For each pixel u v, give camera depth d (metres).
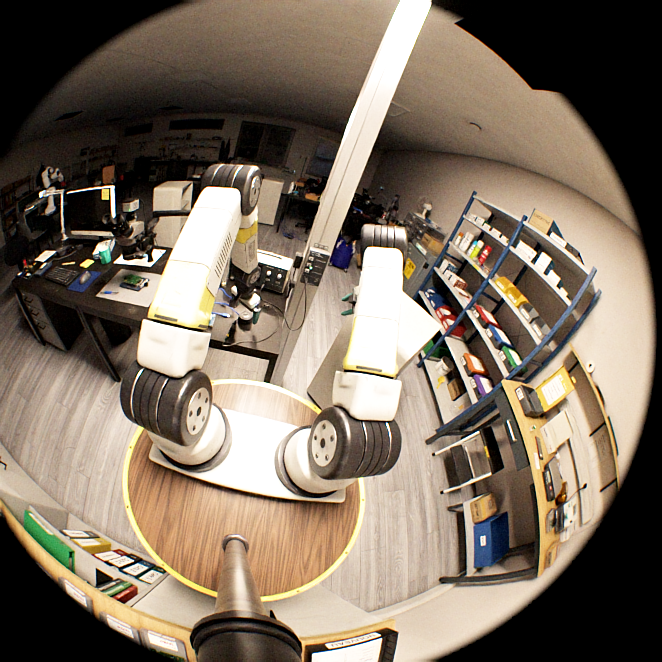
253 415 0.477
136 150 4.631
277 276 1.071
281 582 0.246
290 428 0.478
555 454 0.615
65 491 0.509
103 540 0.416
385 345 0.330
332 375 1.342
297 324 1.161
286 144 5.311
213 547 0.273
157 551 0.217
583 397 0.578
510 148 0.927
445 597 0.425
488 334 1.407
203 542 0.274
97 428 0.925
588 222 0.468
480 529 0.775
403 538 0.959
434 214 2.879
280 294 1.168
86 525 0.423
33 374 0.821
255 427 0.457
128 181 3.032
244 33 0.462
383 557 0.849
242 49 0.745
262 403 0.554
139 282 0.905
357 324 0.357
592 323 0.578
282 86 1.867
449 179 2.443
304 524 0.362
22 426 0.524
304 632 0.188
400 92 1.165
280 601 0.409
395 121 2.182
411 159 3.611
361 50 0.614
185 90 1.853
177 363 0.258
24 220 1.290
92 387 1.082
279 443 0.436
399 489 1.244
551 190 0.791
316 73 1.264
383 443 0.291
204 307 0.306
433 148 2.623
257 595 0.079
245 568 0.136
